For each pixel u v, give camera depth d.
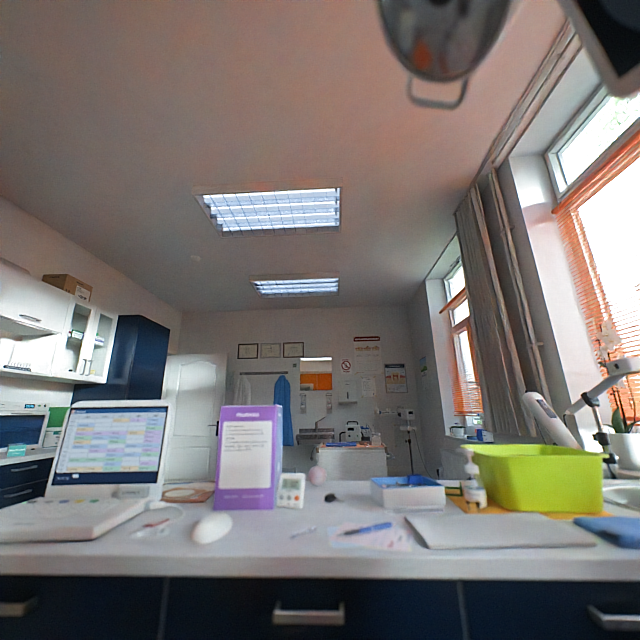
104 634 0.519
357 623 0.503
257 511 0.765
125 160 2.090
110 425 0.906
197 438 4.430
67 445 0.886
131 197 2.445
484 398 2.238
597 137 5.989
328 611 0.510
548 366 1.767
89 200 2.471
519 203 1.985
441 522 0.642
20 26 1.364
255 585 0.527
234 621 0.514
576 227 1.832
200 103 1.716
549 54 1.493
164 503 0.777
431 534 0.576
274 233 2.835
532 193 1.994
